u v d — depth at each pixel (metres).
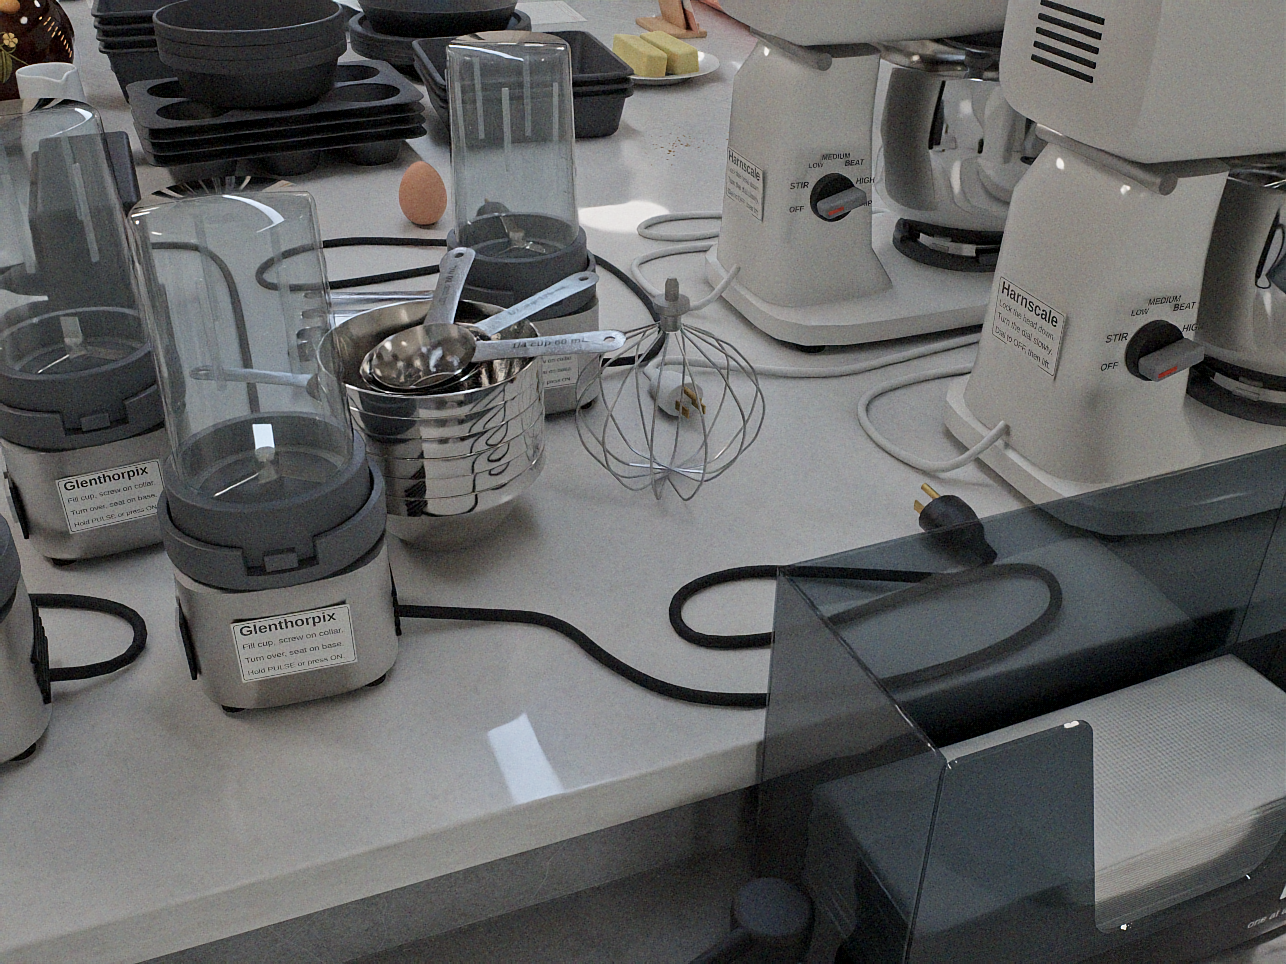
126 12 1.376
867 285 0.942
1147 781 0.582
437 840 0.540
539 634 0.649
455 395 0.628
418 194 1.108
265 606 0.560
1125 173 0.664
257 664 0.574
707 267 1.020
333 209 1.172
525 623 0.657
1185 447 0.740
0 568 0.537
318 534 0.557
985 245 0.988
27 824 0.536
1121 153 0.633
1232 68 0.602
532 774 0.565
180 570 0.564
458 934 0.594
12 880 0.511
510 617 0.654
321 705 0.601
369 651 0.595
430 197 1.112
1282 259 0.704
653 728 0.591
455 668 0.626
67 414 0.649
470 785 0.559
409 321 0.723
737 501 0.758
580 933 0.595
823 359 0.922
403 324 0.722
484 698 0.607
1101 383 0.699
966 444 0.801
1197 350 0.678
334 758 0.572
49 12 1.313
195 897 0.506
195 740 0.580
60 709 0.596
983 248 0.990
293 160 1.235
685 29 1.776
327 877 0.527
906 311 0.930
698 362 0.894
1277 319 0.724
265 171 1.261
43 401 0.644
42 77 1.199
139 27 1.386
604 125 1.360
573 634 0.641
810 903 0.521
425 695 0.609
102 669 0.608
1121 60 0.607
